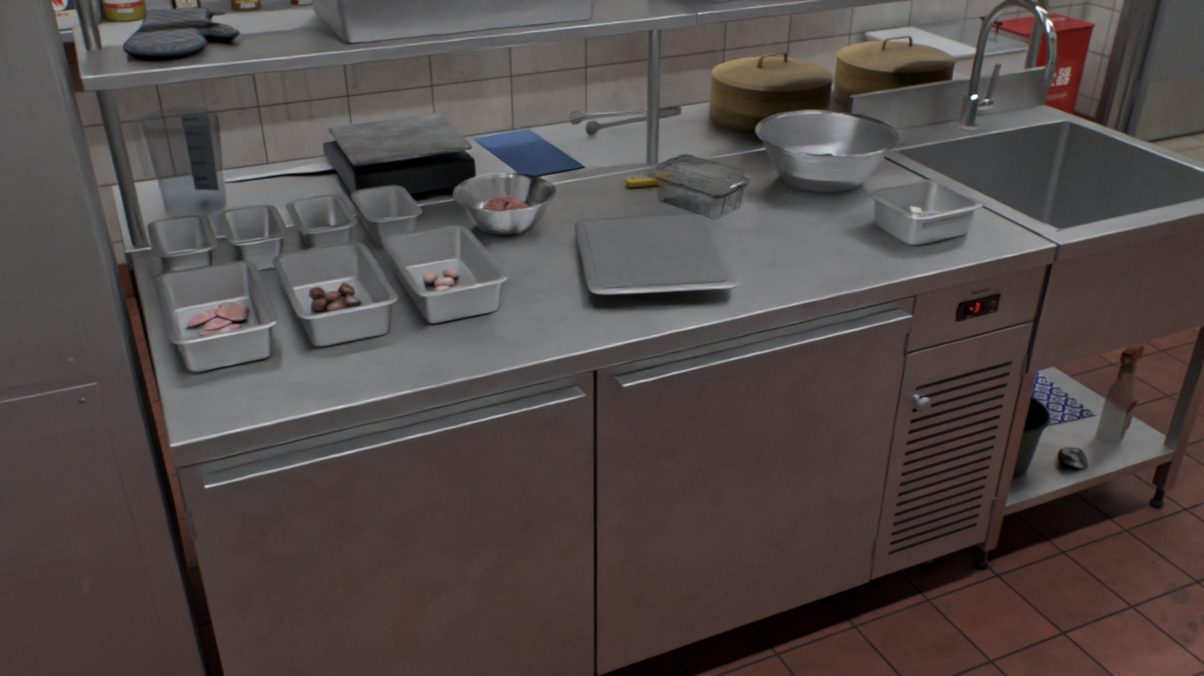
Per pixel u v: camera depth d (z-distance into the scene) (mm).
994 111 2800
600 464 1871
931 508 2331
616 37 4096
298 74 3669
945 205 2188
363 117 3828
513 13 2050
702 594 2139
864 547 2288
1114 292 2256
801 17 4398
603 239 2034
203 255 1930
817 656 2314
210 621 2403
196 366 1670
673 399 1874
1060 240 2115
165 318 1695
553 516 1880
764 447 2024
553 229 2160
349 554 1733
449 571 1837
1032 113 2802
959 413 2225
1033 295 2154
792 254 2059
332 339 1745
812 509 2162
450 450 1724
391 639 1851
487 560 1862
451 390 1663
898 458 2209
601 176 2416
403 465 1699
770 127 2429
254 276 1825
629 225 2091
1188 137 5211
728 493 2039
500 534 1848
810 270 1998
